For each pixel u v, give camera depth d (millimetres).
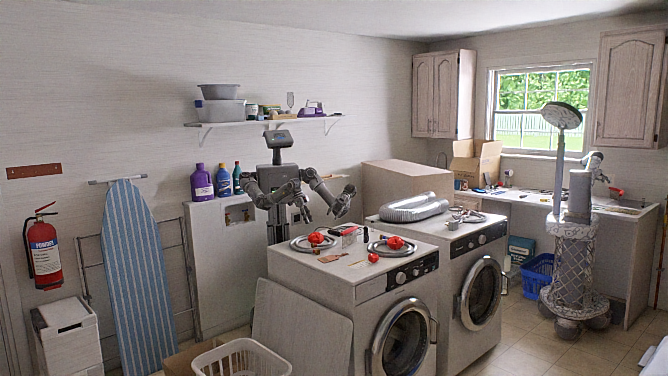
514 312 3741
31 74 2571
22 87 2550
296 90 3861
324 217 4129
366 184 4405
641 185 3697
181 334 3406
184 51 3156
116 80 2880
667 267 3648
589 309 3157
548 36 4062
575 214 3103
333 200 3079
